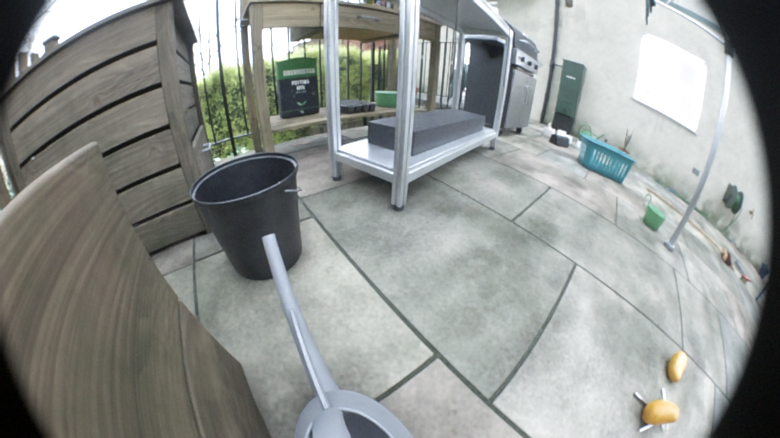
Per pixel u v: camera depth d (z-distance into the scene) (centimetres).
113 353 7.4
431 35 119.5
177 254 61.4
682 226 52.9
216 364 25.5
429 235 73.6
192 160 56.7
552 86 290.2
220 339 41.3
